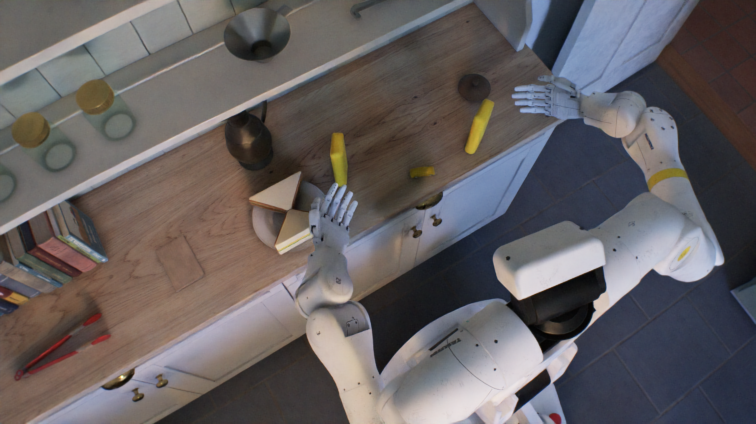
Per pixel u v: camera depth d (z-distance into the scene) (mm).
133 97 1050
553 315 686
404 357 1732
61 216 1114
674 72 2573
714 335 2077
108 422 1586
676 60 2602
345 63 1485
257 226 1284
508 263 677
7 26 726
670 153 1118
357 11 1104
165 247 1275
